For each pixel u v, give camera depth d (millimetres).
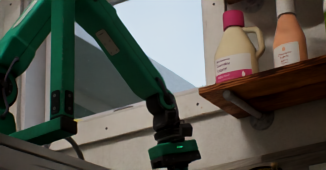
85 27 2067
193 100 2821
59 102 1603
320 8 2712
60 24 1663
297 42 2531
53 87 1625
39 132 1608
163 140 2063
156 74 2082
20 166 1413
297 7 2756
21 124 3195
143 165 2865
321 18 2700
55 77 1630
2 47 1829
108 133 2954
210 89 2537
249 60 2602
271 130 2666
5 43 1831
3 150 1394
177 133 2070
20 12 3355
